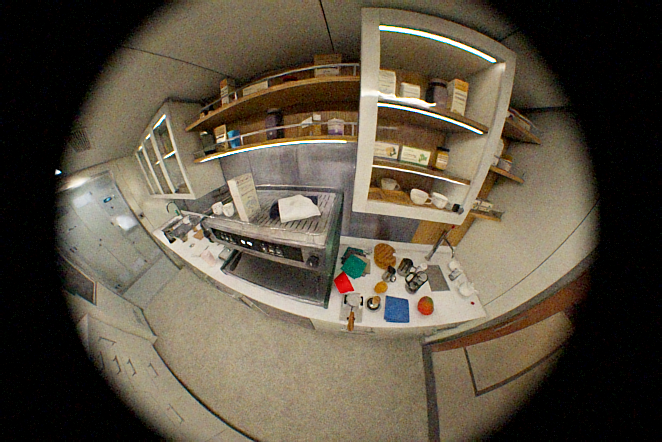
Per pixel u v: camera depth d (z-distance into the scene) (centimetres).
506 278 32.3
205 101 50.4
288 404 47.6
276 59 32.8
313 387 62.3
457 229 72.8
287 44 24.6
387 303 59.0
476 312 40.9
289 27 16.7
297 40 23.2
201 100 46.9
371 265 83.8
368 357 84.3
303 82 30.9
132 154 54.4
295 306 60.2
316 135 46.6
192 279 139.8
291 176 78.6
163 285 113.8
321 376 71.2
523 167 24.8
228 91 39.4
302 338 102.8
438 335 69.3
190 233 106.9
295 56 32.7
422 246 88.2
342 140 42.0
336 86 33.4
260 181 84.8
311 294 59.1
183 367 45.7
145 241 125.4
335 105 50.5
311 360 84.0
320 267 44.9
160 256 156.8
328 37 22.4
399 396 48.1
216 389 42.8
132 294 75.8
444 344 65.0
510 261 32.2
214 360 64.7
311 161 70.7
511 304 24.7
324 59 30.8
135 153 52.5
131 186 66.3
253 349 85.6
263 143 47.0
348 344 97.5
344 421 36.9
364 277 76.0
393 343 92.4
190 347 65.4
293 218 51.2
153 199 100.8
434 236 81.4
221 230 47.1
